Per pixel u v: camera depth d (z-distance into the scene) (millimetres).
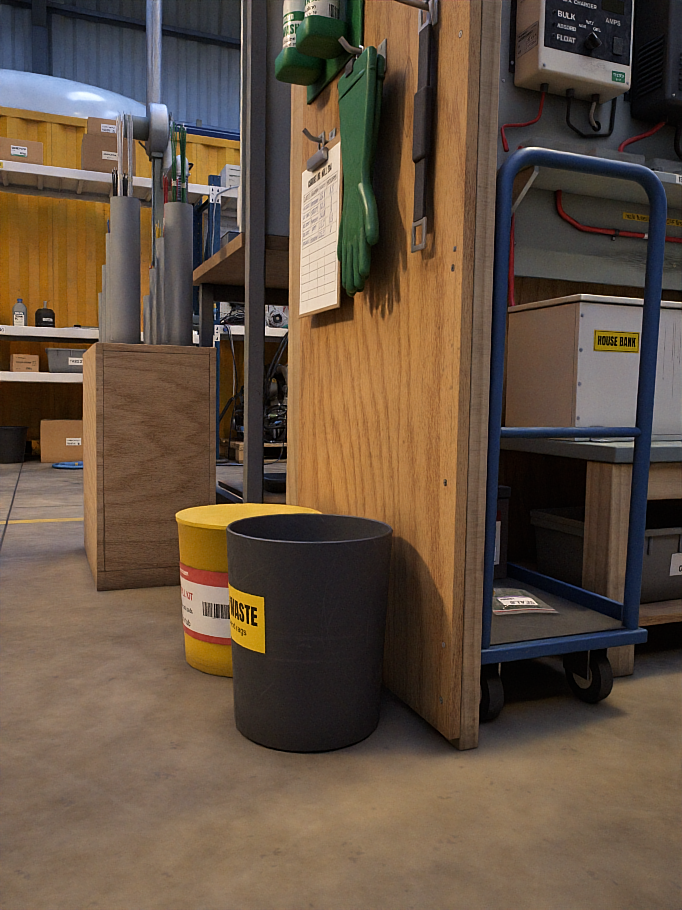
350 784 958
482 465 1031
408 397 1146
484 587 1080
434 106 1062
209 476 1953
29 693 1230
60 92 6080
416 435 1123
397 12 1167
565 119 1714
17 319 5384
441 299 1049
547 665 1402
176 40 8592
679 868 797
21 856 798
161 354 1884
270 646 1029
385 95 1211
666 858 814
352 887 757
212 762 1009
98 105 6257
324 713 1034
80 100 6158
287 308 6275
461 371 1008
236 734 1094
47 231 5629
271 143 1860
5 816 872
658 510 1803
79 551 2338
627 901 743
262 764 1006
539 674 1355
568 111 1677
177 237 1935
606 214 1777
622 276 1808
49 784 945
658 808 914
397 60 1169
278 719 1037
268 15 1834
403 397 1162
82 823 861
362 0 1283
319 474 1518
